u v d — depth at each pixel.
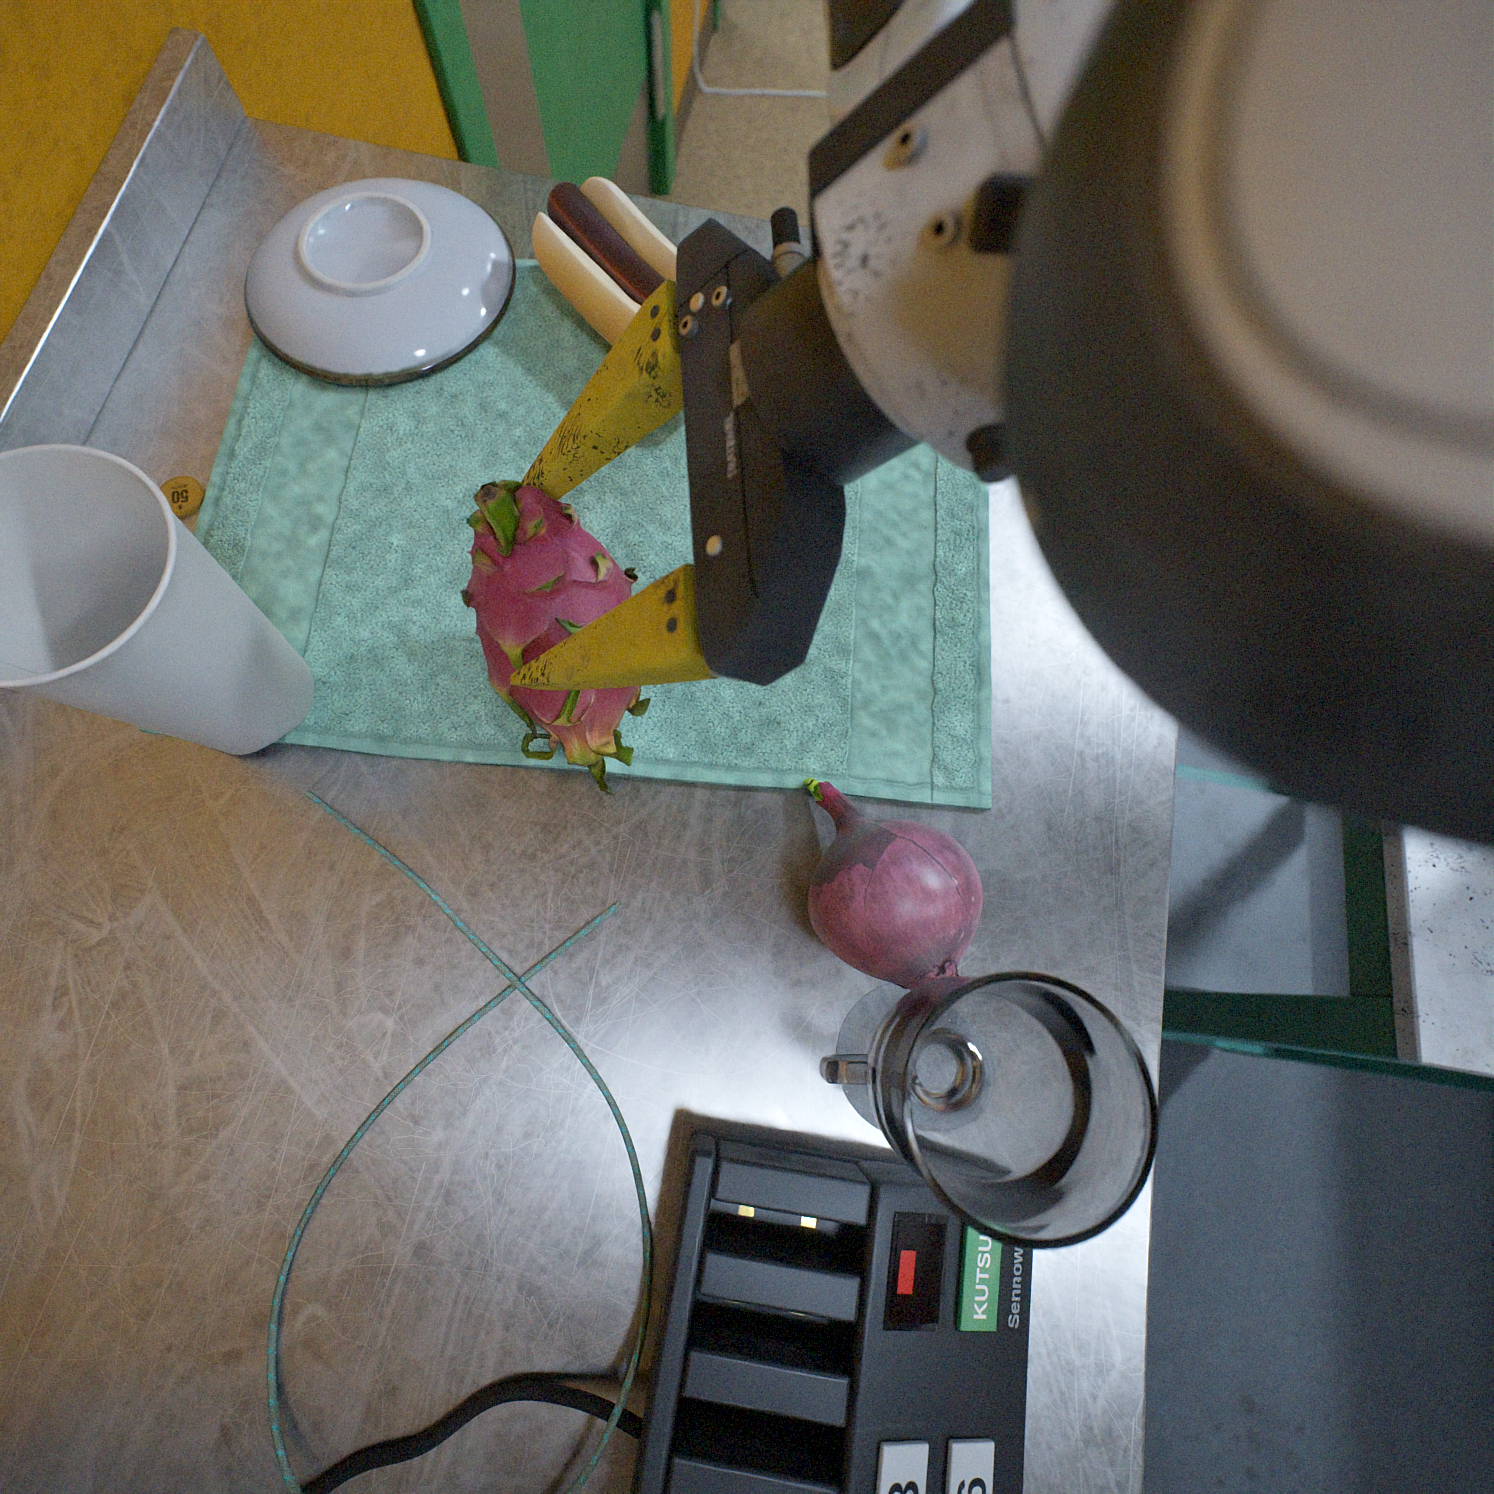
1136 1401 0.325
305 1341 0.322
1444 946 0.472
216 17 0.495
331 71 0.602
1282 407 0.053
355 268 0.440
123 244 0.435
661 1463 0.275
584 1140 0.346
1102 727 0.406
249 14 0.519
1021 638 0.418
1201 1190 1.176
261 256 0.450
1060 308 0.070
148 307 0.457
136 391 0.445
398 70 0.683
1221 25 0.054
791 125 1.743
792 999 0.365
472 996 0.361
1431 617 0.052
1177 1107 1.207
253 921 0.367
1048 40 0.138
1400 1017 0.470
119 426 0.438
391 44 0.667
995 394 0.172
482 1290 0.329
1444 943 0.473
